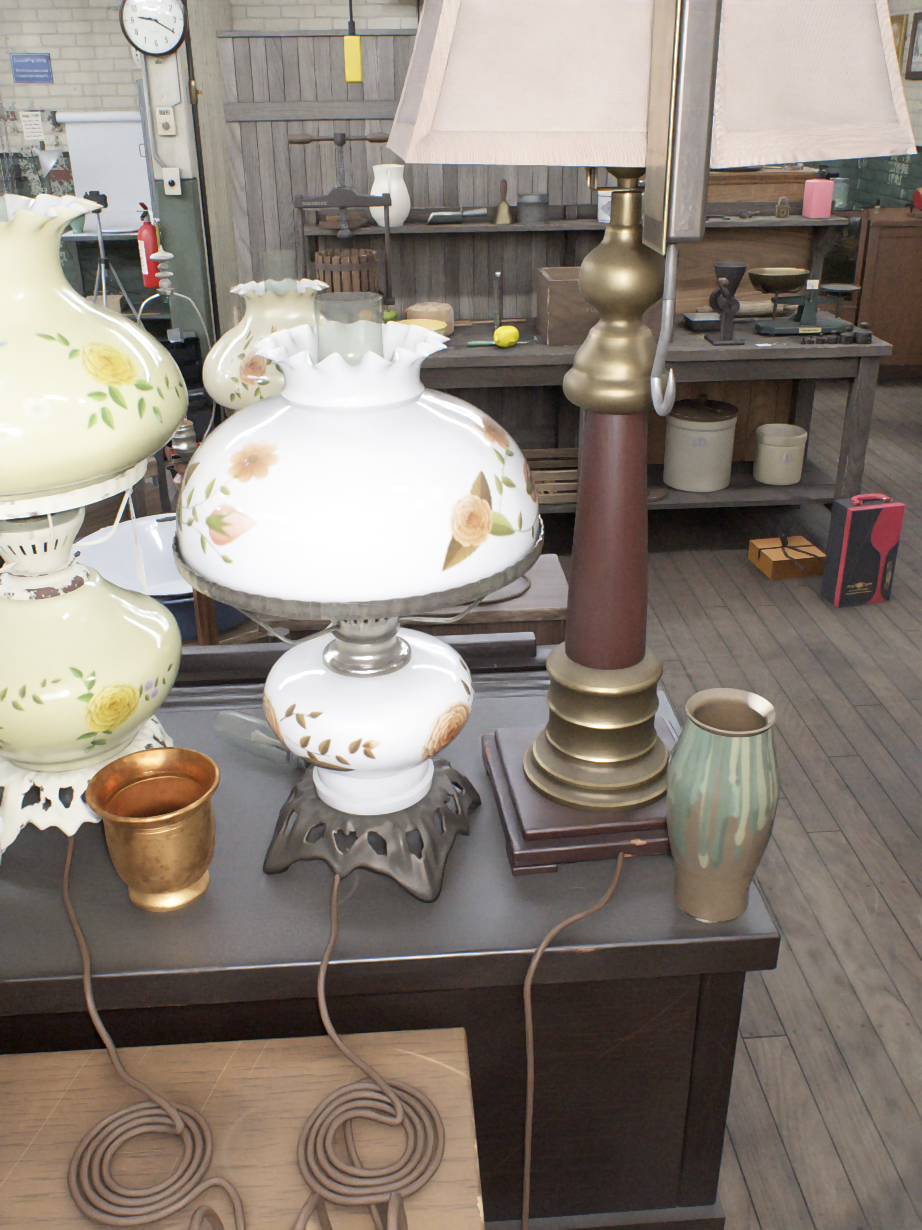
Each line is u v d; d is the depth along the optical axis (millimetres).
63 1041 822
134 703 860
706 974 839
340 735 786
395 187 3955
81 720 835
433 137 630
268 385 1441
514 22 606
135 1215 652
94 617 862
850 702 3226
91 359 747
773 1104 1964
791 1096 1979
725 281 3673
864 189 7924
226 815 946
